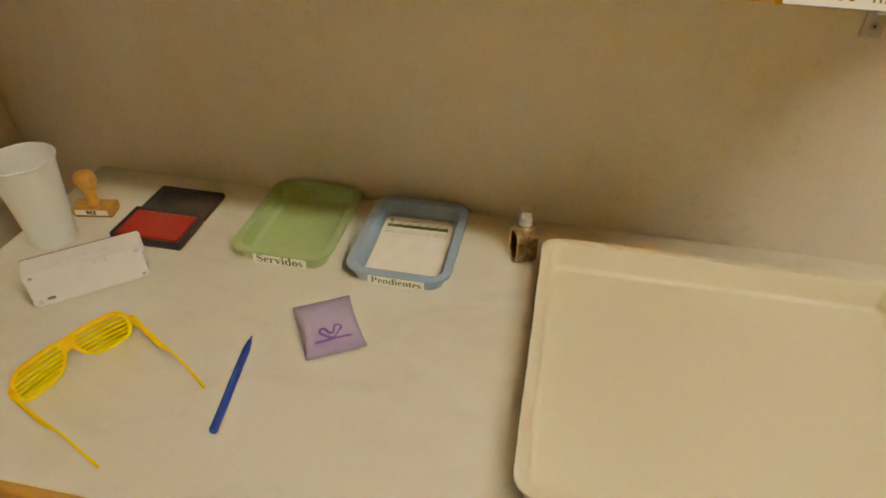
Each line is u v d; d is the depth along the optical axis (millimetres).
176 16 904
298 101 949
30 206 858
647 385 731
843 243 916
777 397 720
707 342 786
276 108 964
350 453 658
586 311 826
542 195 966
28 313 811
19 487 621
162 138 1041
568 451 660
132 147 1065
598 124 879
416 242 933
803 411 705
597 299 845
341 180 1022
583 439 672
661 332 798
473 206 1003
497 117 902
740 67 796
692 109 840
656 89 833
